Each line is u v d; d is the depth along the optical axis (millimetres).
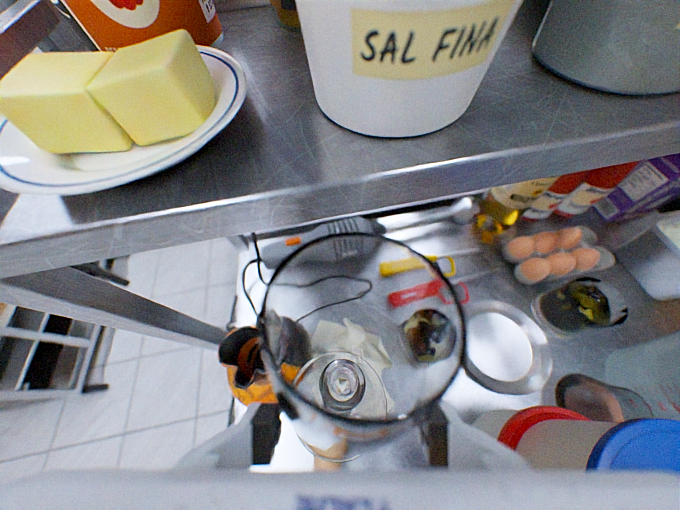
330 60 108
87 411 1198
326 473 68
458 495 60
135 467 1084
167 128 121
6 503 60
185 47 119
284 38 198
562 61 149
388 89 107
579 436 216
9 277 136
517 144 125
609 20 125
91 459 1104
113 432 1152
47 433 1160
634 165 442
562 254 461
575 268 478
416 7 81
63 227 111
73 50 221
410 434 386
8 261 119
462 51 95
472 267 522
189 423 1156
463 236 560
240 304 503
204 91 128
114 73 105
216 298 1459
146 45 119
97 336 1377
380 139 131
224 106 124
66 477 67
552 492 61
